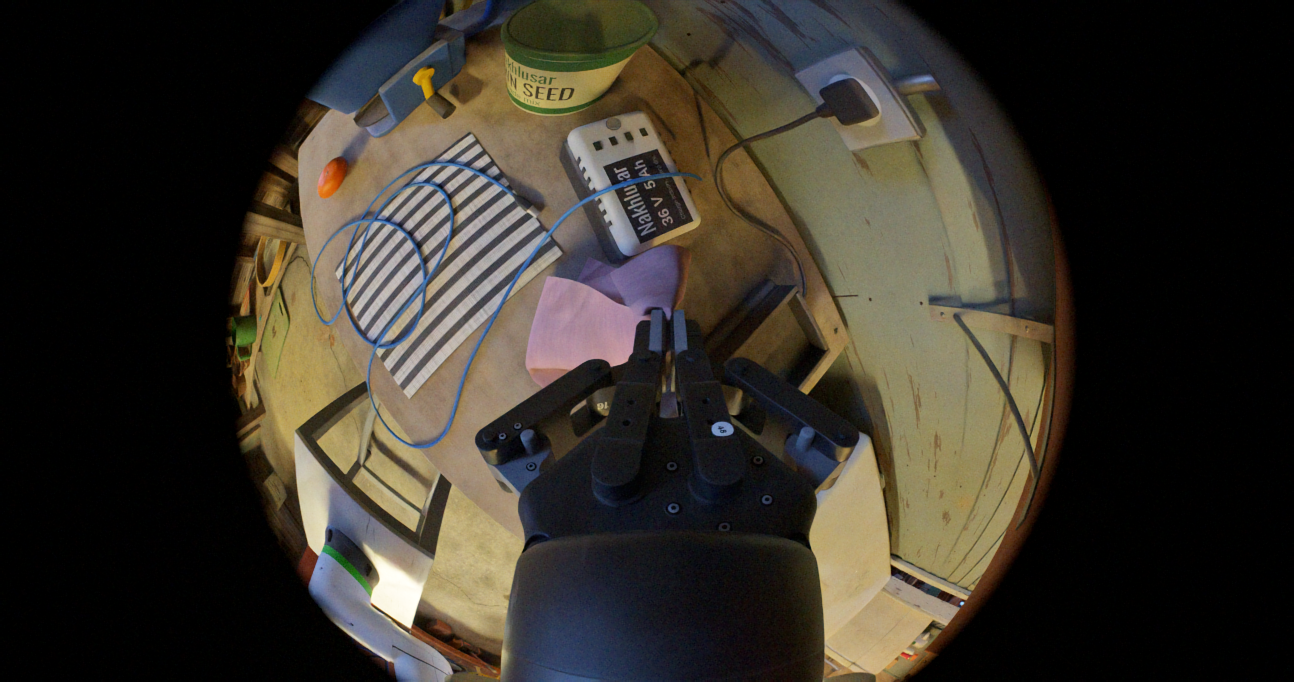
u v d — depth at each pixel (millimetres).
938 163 163
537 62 175
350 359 824
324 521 247
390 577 309
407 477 938
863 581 565
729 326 349
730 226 361
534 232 294
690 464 93
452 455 288
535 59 170
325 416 372
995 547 170
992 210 128
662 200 264
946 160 151
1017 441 166
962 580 312
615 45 176
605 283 259
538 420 108
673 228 270
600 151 242
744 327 336
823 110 186
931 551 534
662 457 96
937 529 472
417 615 898
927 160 173
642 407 105
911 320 339
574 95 244
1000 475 210
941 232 220
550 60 169
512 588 52
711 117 339
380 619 159
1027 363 137
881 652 692
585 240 313
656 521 78
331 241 207
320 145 147
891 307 358
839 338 438
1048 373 86
